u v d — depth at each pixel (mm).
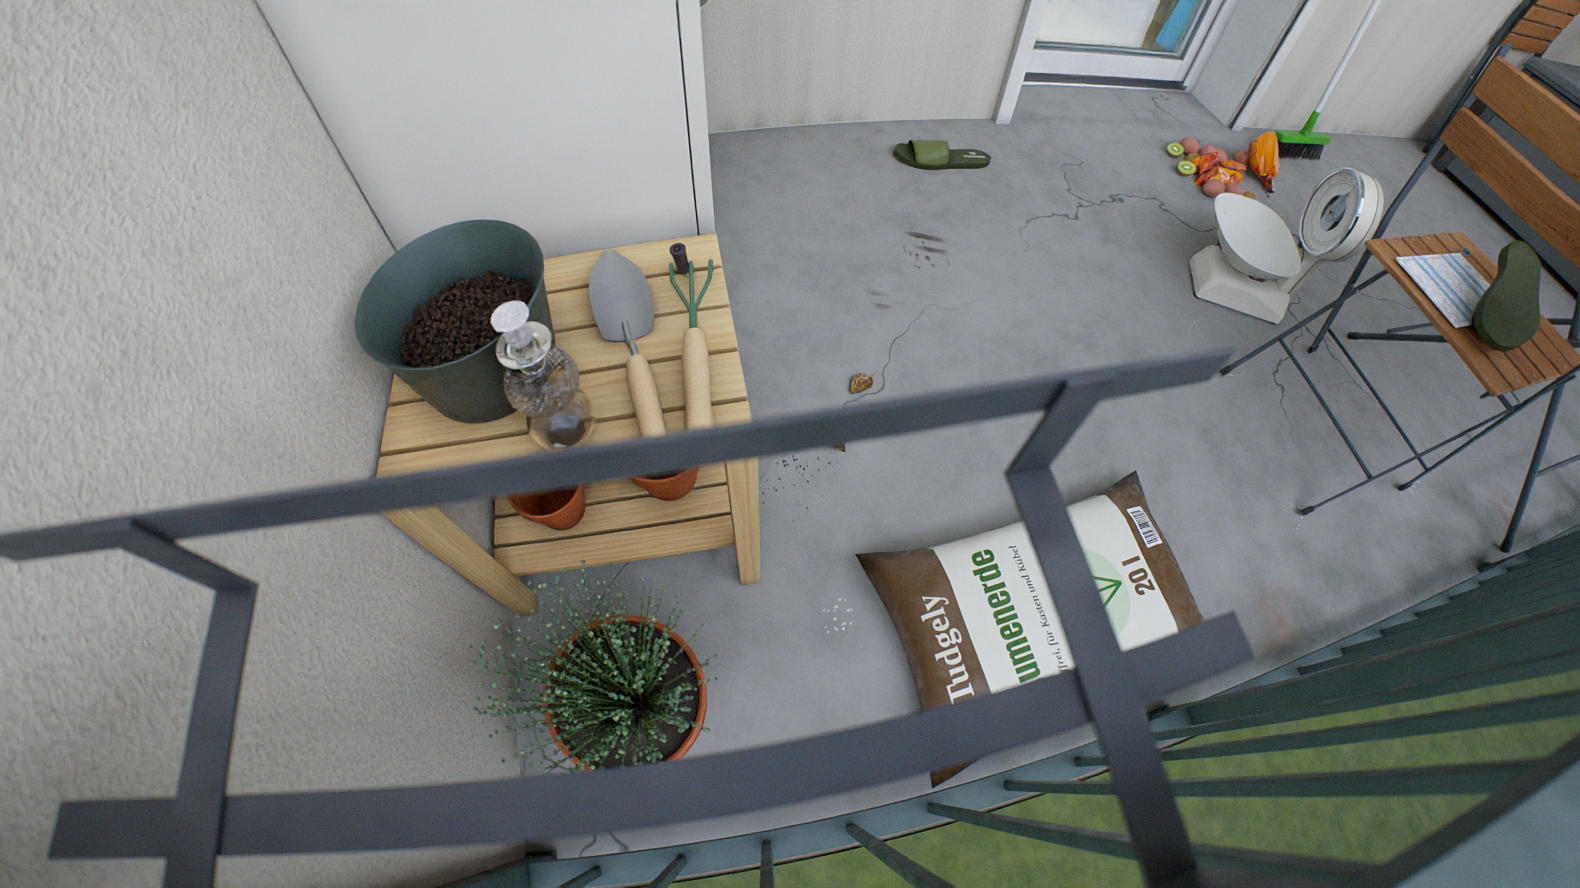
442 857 560
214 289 390
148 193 326
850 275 1405
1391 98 1893
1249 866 209
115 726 254
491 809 194
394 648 584
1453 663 415
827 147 1683
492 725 787
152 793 265
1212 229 1586
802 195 1559
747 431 202
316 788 406
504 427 630
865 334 1312
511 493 207
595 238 783
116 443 290
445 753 634
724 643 966
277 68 472
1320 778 275
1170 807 193
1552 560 758
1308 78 1783
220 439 383
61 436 254
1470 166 696
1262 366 1309
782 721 901
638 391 618
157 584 305
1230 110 1902
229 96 407
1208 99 1989
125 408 300
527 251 614
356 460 579
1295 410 1241
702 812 198
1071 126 1832
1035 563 938
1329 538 1065
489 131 614
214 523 185
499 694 839
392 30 492
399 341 600
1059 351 1306
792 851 706
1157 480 1137
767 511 1093
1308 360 1328
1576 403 1293
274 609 412
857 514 1093
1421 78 1816
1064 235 1520
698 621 984
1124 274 1453
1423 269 860
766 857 585
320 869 382
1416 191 1845
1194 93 2049
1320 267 1533
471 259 644
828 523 1083
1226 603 997
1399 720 313
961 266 1435
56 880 199
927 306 1361
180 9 348
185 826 175
